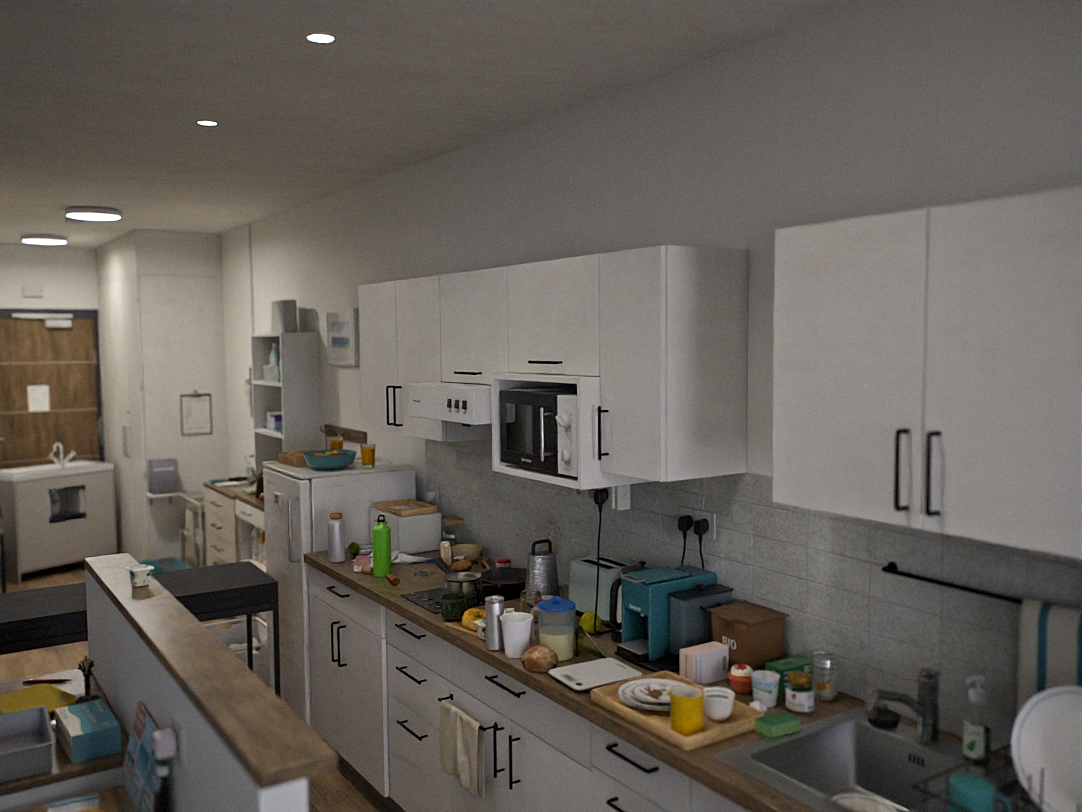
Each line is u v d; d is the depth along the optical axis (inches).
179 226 269.55
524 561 151.08
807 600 102.86
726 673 103.79
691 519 116.97
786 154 102.71
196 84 121.61
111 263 309.11
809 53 99.59
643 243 123.27
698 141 113.91
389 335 159.67
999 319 70.08
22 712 100.42
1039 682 79.46
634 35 103.32
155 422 282.16
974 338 71.76
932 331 74.63
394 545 164.86
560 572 142.62
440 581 146.65
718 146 111.17
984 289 70.93
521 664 108.97
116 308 305.05
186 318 285.37
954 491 73.73
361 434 203.51
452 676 124.71
